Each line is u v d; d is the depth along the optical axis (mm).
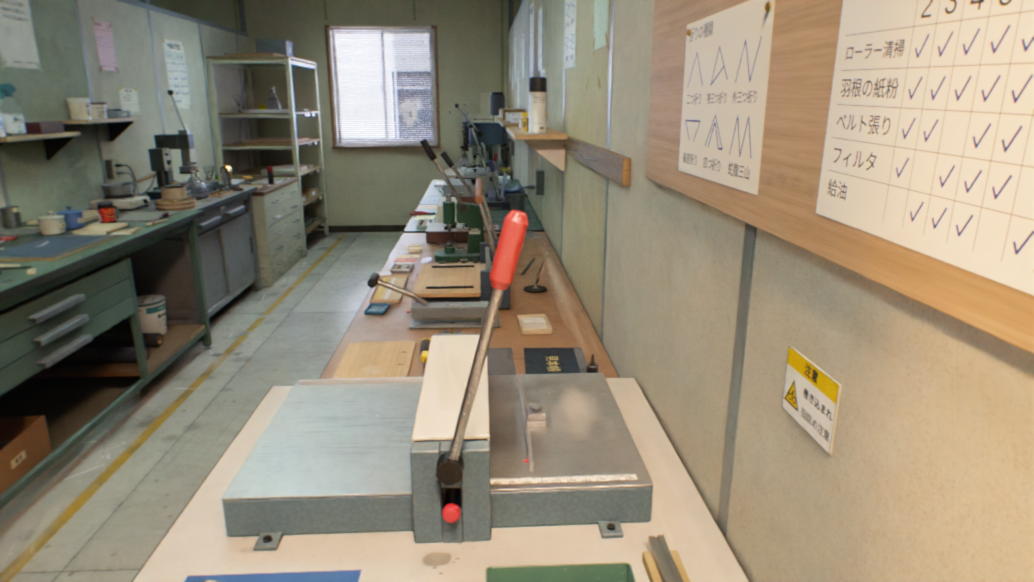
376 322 1896
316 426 1037
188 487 2490
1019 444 393
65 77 3741
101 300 2766
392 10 6781
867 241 519
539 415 1038
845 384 584
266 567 810
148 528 2248
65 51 3743
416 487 831
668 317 1137
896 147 479
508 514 880
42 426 2610
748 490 803
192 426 2959
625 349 1482
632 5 1362
